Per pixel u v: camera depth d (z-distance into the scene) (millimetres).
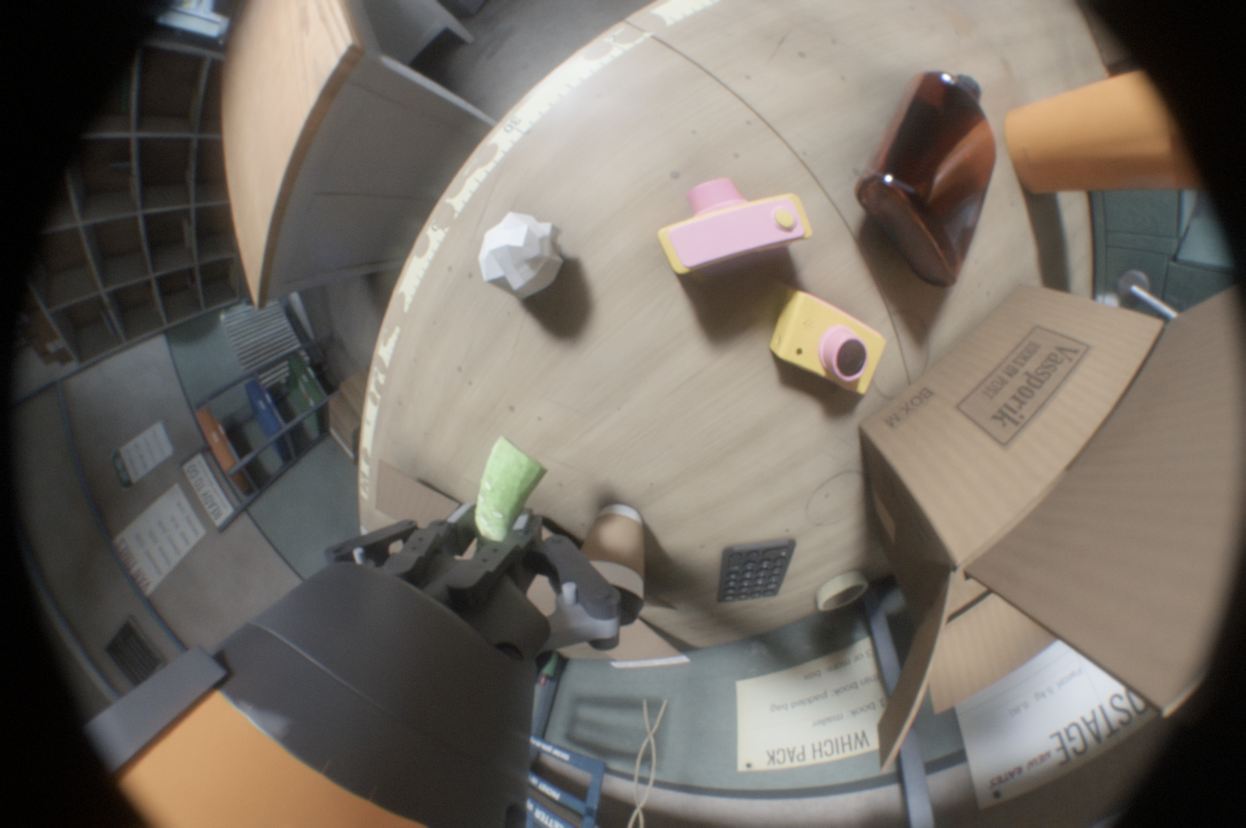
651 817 177
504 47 326
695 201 111
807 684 292
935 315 125
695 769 255
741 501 251
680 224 110
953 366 125
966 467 87
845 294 144
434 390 234
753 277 155
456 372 221
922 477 114
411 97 127
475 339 202
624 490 261
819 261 138
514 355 206
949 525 81
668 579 337
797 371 182
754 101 82
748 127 95
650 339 188
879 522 232
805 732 214
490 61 368
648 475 248
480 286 179
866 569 303
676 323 180
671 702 437
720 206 105
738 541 282
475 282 177
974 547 60
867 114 59
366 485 378
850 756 127
